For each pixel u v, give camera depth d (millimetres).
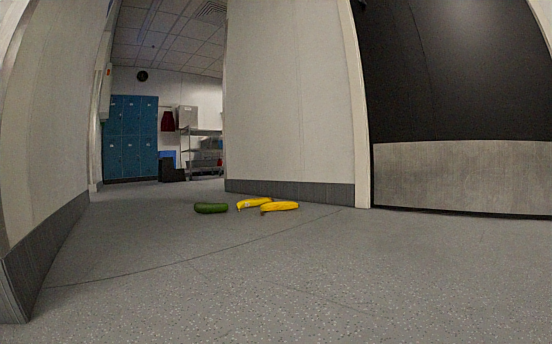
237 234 596
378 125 784
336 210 850
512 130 417
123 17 2079
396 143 739
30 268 159
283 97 1127
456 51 511
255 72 1277
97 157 2269
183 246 493
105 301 221
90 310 188
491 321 138
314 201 1038
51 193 362
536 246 236
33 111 217
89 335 141
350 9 772
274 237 565
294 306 265
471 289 216
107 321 180
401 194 742
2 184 112
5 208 117
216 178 3588
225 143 1579
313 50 954
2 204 109
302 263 402
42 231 256
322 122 970
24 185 194
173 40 3214
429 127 642
